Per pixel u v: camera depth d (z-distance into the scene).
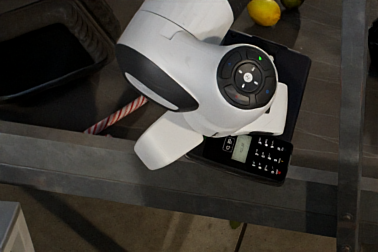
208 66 1.084
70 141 1.571
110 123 1.684
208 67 1.083
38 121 1.701
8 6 1.912
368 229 1.560
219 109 1.103
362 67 1.287
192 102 1.119
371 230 1.560
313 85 1.759
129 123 1.696
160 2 1.115
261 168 1.363
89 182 1.626
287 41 1.841
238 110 1.089
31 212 2.488
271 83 1.102
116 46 1.123
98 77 1.776
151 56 1.096
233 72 1.081
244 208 1.589
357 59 1.279
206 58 1.087
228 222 2.460
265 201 1.566
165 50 1.095
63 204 2.505
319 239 2.422
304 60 1.469
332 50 1.823
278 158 1.375
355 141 1.384
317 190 1.521
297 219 1.580
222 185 1.561
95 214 2.482
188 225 2.455
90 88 1.756
